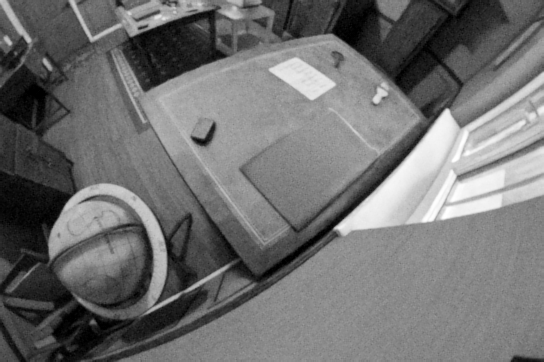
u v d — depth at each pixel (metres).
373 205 0.497
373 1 1.101
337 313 0.199
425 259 0.170
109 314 0.436
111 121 1.562
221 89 0.689
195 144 0.614
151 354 0.315
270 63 0.760
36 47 0.787
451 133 0.654
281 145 0.632
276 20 1.899
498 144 0.271
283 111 0.683
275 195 0.585
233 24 1.316
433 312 0.097
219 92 0.684
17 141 0.621
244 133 0.641
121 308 0.453
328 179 0.617
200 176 0.586
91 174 1.397
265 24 2.137
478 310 0.058
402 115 0.767
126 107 1.619
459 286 0.096
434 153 0.591
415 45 1.063
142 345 0.367
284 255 0.544
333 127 0.680
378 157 0.673
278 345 0.196
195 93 0.674
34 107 1.452
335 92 0.746
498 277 0.062
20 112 1.128
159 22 1.033
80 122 1.528
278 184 0.596
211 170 0.594
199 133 0.598
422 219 0.395
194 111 0.650
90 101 1.613
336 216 0.591
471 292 0.079
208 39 2.012
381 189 0.515
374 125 0.718
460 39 0.729
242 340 0.252
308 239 0.563
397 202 0.508
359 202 0.674
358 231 0.428
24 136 0.708
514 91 0.272
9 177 0.525
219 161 0.605
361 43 1.700
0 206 0.531
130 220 0.528
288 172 0.610
